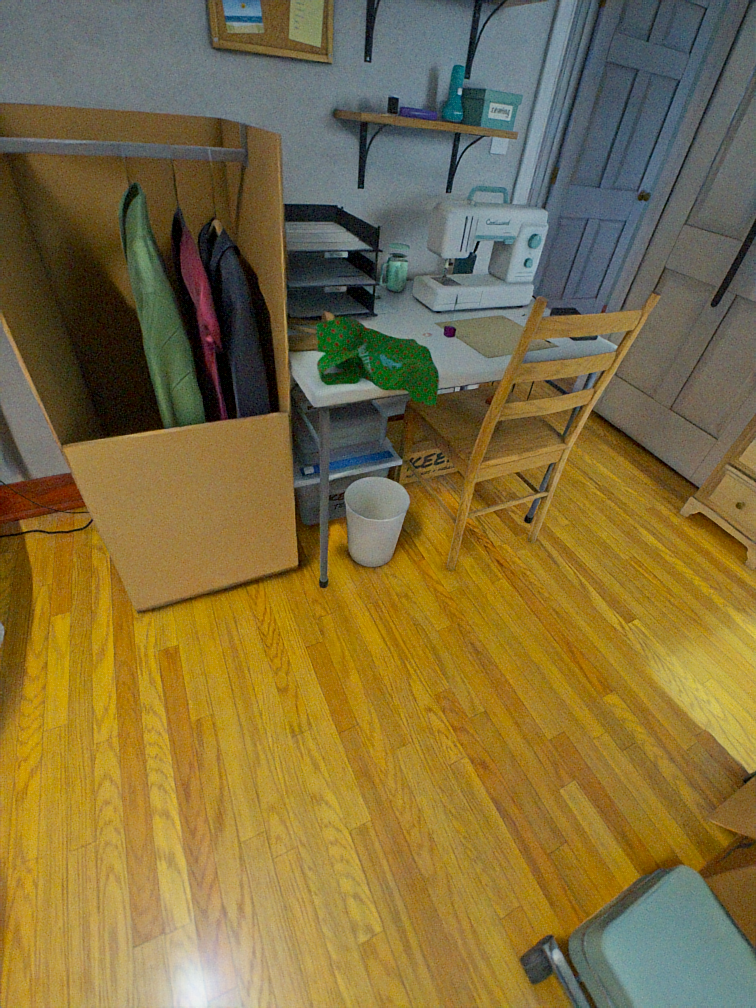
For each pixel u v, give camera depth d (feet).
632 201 9.861
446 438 4.544
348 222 4.185
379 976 2.649
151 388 4.737
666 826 3.394
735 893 2.528
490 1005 2.590
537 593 5.027
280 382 3.627
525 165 4.986
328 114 3.966
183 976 2.562
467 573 5.153
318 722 3.768
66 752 3.397
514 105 4.050
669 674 4.403
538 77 4.485
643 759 3.766
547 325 3.244
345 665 4.176
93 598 4.440
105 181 3.485
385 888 2.979
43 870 2.854
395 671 4.178
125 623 4.273
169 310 2.893
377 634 4.453
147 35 3.160
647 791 3.577
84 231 3.635
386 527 4.574
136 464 3.277
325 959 2.685
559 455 4.789
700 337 6.324
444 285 4.346
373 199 4.615
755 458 5.263
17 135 3.095
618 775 3.654
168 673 3.953
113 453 3.153
